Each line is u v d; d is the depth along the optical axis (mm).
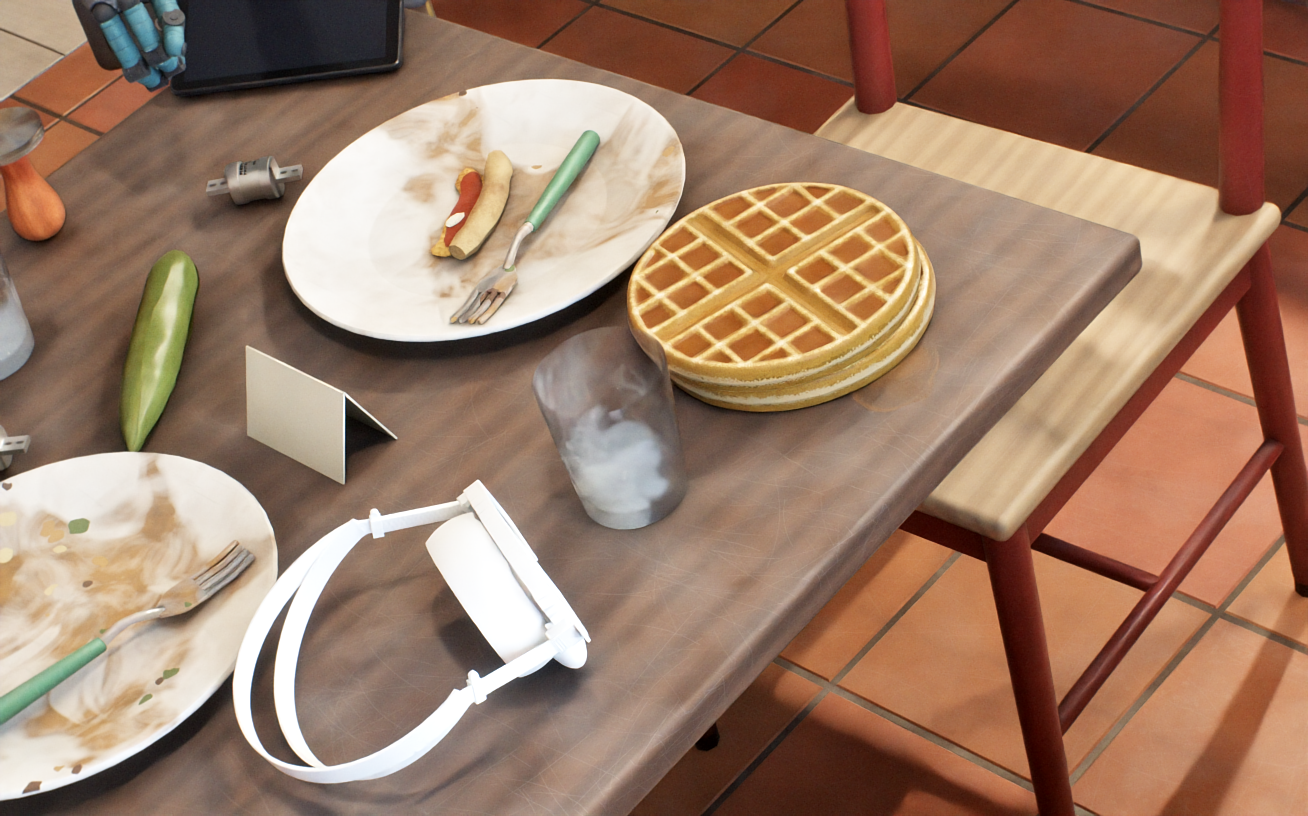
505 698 1397
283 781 1387
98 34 2181
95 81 3448
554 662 1410
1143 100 2935
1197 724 2255
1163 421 2542
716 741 2351
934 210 1632
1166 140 2869
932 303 1548
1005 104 2982
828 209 1590
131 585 1516
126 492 1569
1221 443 2503
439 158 1773
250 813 1375
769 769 2320
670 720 1361
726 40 3202
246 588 1478
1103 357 1932
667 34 3240
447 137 1783
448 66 1875
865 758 2306
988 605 2411
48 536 1564
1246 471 2172
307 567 1444
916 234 1618
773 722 2360
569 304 1606
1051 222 1598
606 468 1517
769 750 2339
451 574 1376
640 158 1712
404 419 1590
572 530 1484
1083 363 1932
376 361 1638
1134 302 1970
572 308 1636
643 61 3206
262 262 1744
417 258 1695
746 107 3086
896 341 1519
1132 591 2386
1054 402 1907
